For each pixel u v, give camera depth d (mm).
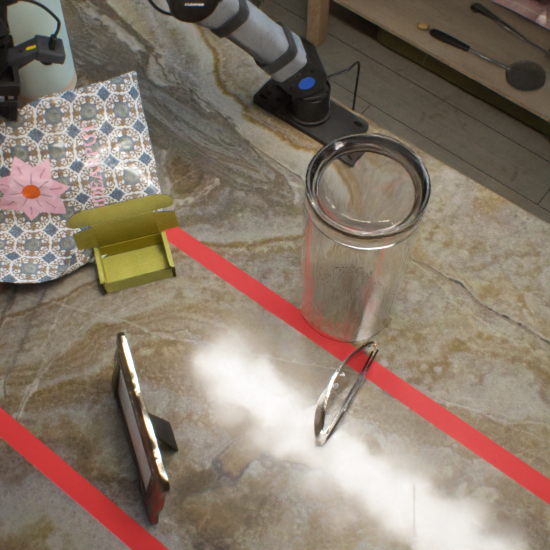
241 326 1136
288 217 1222
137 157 1212
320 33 2477
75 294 1164
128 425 1034
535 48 2245
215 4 1000
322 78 1201
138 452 998
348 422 1067
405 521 1005
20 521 1012
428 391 1086
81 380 1100
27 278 1145
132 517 1012
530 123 2318
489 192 1238
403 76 2462
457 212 1222
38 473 1040
